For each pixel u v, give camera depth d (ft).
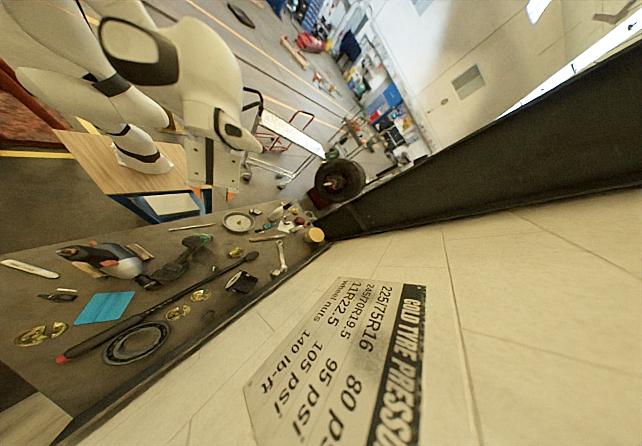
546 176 1.466
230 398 0.841
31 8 0.832
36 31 0.893
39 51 3.447
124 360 1.232
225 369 1.073
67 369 1.099
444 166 1.898
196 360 1.321
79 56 1.009
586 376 0.445
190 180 0.833
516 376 0.500
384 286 1.236
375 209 2.860
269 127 3.771
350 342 0.864
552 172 1.433
